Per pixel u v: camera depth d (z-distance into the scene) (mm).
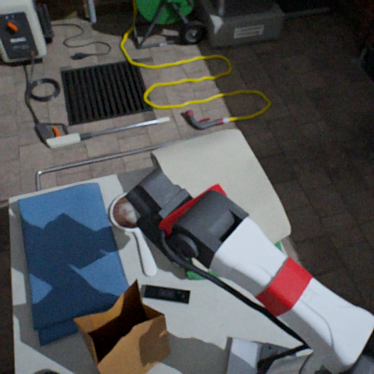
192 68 2610
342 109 2459
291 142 2276
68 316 873
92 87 2626
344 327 445
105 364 644
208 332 891
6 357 1544
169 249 514
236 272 480
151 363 817
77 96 2569
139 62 2619
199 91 2485
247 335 892
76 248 971
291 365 623
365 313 458
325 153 2242
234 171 1001
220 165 1003
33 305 883
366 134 2347
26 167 2075
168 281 955
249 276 470
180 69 2598
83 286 916
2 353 1551
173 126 2300
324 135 2323
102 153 2156
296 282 464
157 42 2752
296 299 455
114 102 2555
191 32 2677
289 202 2035
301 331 470
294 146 2260
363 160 2226
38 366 833
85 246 975
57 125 2257
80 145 2181
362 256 1879
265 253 480
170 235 530
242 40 2738
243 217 502
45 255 954
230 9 2578
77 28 2796
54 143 2136
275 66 2668
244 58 2700
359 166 2199
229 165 1007
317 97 2511
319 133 2330
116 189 1101
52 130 2232
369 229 1967
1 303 1662
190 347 870
